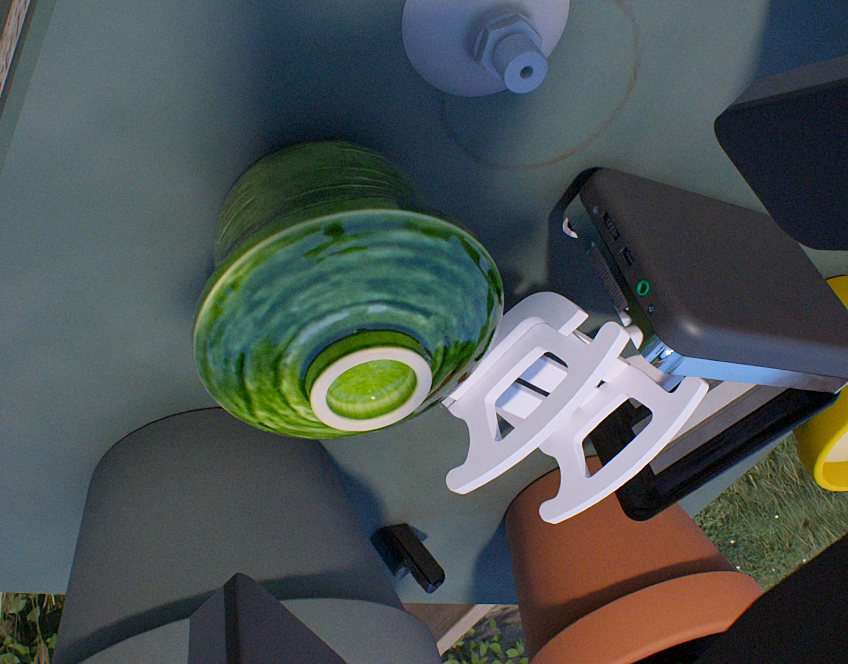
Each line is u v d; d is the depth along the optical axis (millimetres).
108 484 327
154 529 295
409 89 267
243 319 217
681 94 300
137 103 244
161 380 327
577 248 341
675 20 277
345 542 314
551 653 396
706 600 382
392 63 259
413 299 223
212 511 299
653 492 380
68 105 239
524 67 239
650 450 313
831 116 86
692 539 421
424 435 403
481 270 232
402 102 270
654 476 381
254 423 249
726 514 3674
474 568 519
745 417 358
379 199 217
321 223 209
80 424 332
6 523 362
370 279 216
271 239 210
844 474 411
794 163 97
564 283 354
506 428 419
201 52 239
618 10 268
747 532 3881
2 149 244
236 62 244
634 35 276
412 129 278
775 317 288
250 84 250
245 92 252
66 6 219
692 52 288
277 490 315
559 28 262
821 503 3681
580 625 389
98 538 307
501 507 474
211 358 226
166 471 316
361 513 437
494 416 301
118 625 269
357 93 263
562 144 301
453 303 231
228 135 260
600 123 299
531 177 307
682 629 371
